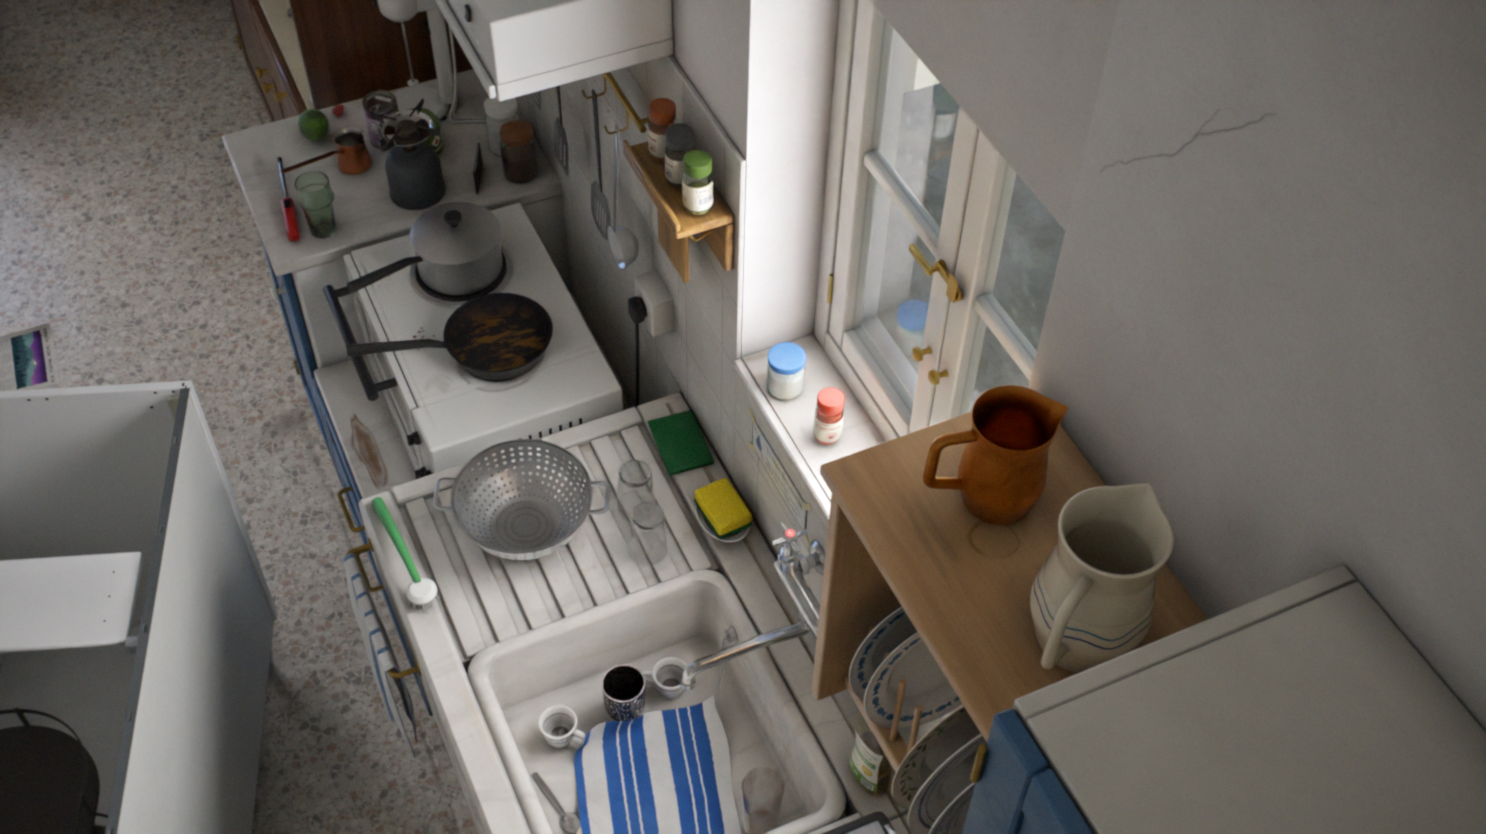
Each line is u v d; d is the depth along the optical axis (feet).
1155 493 5.083
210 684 10.043
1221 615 4.171
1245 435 4.523
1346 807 3.830
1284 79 3.892
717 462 9.576
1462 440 3.721
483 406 9.771
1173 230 4.528
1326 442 4.193
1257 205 4.144
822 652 6.112
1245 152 4.120
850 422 8.365
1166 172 4.470
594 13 7.679
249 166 11.203
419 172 10.734
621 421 9.770
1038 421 5.044
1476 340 3.578
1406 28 3.474
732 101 7.514
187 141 15.730
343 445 10.984
